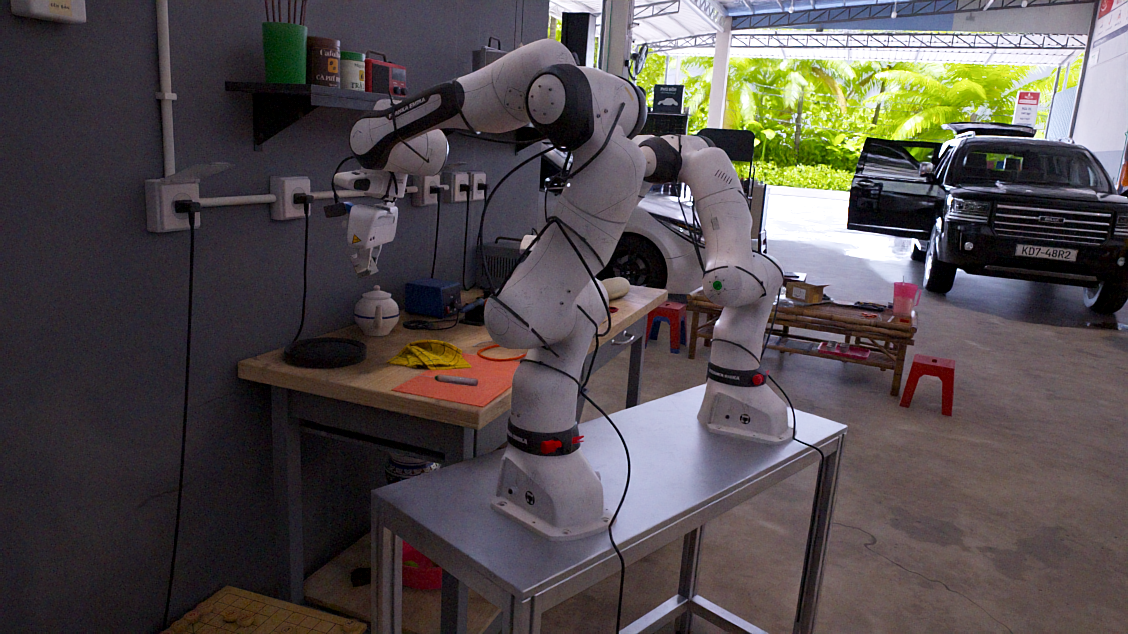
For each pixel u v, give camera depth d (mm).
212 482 1631
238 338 1645
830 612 2310
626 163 1072
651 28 21671
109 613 1428
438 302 2116
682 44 23482
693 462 1487
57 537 1307
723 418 1662
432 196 2236
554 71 1039
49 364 1251
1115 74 17239
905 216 9062
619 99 1099
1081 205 7090
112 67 1281
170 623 1573
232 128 1546
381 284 2125
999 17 20538
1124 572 2645
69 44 1206
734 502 1421
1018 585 2523
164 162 1396
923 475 3382
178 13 1387
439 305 2117
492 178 2670
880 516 2962
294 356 1628
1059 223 7156
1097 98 18390
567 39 8581
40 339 1231
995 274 7681
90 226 1285
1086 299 7996
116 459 1398
